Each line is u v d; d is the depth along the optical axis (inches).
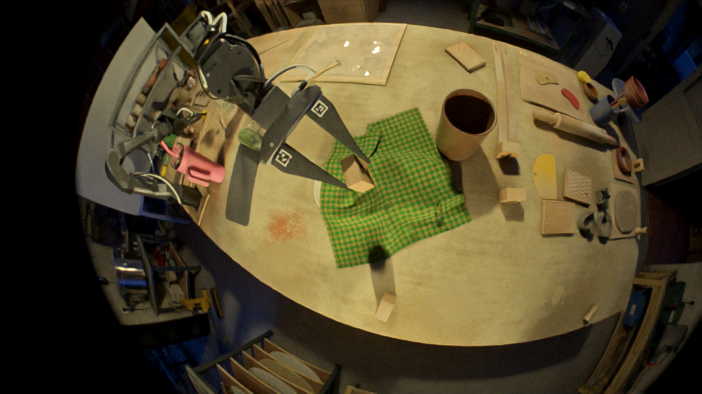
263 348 25.29
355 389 22.69
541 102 19.59
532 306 12.36
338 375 27.60
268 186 17.43
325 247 15.36
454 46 22.66
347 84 21.52
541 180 16.74
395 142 18.62
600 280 11.83
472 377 26.86
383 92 20.84
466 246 15.16
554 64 22.18
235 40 4.85
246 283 37.35
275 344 29.89
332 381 22.06
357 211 15.89
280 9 61.50
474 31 69.44
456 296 13.57
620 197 14.57
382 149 18.39
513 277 13.77
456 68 21.91
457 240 15.39
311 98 9.25
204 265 37.21
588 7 70.12
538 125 18.99
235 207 16.41
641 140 45.33
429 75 21.55
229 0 45.50
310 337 32.76
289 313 35.25
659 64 35.12
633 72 55.62
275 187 17.39
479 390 23.89
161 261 24.49
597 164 16.99
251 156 18.61
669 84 36.52
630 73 57.91
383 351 32.21
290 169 9.17
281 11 62.76
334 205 16.00
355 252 15.16
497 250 14.83
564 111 19.16
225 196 16.99
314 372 24.12
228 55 4.54
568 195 15.56
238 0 60.13
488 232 15.47
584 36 47.82
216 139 20.09
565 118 17.15
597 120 18.33
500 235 15.30
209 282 34.90
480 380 25.92
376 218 15.20
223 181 17.69
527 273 13.75
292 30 27.79
